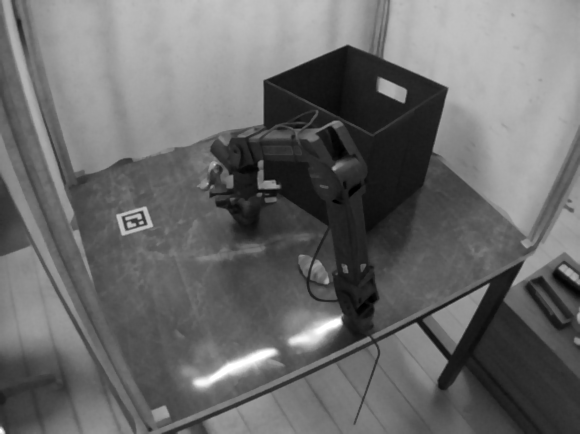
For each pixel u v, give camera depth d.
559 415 1.471
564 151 1.098
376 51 1.590
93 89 1.248
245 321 1.044
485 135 1.320
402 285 1.136
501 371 1.699
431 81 1.211
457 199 1.374
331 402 1.749
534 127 1.162
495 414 1.711
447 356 1.689
